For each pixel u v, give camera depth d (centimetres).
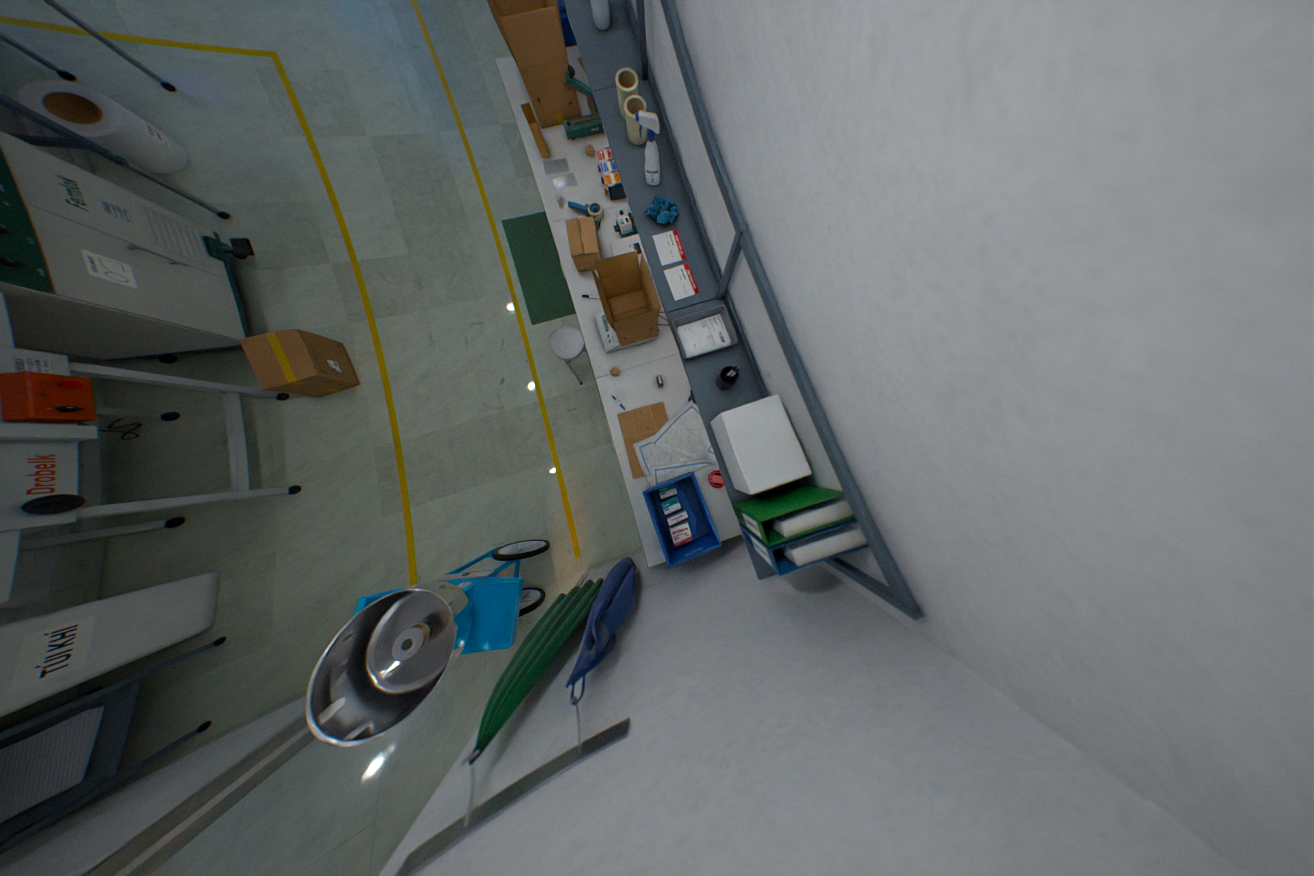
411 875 75.3
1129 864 49.4
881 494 74.5
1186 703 44.9
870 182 54.5
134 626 211.2
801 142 67.2
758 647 90.8
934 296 49.4
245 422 254.2
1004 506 50.7
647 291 155.9
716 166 95.8
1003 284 42.1
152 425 253.3
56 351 236.2
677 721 77.4
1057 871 49.0
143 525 231.4
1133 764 53.0
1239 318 32.1
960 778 56.6
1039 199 38.4
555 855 64.9
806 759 62.4
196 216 283.6
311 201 290.2
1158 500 38.6
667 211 129.6
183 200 285.6
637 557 216.4
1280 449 33.0
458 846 75.5
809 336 81.8
